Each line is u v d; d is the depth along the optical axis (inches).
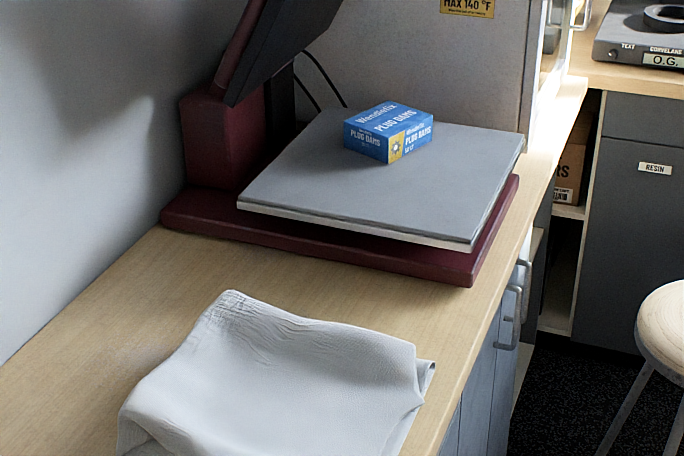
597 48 85.71
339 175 58.80
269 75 57.02
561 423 95.91
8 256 48.86
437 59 67.79
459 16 65.56
